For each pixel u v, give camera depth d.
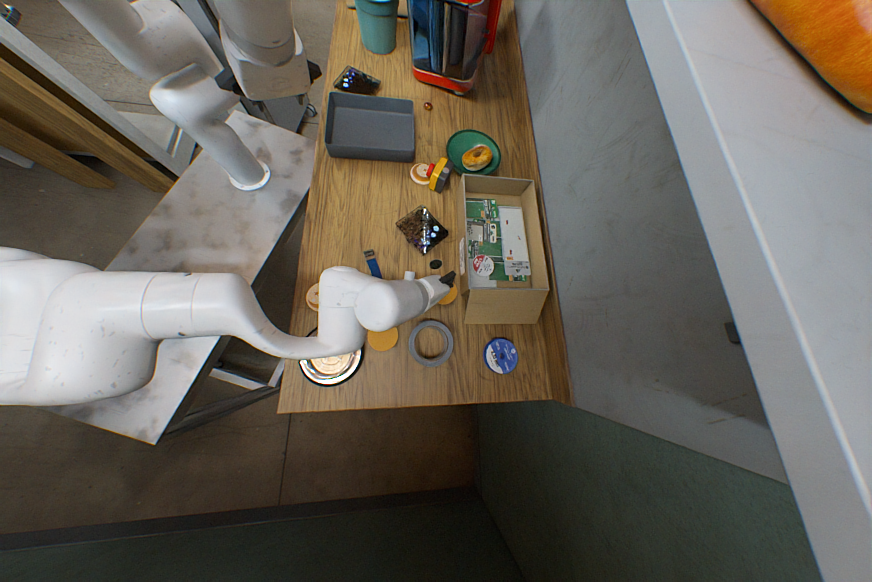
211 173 0.814
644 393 0.410
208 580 0.798
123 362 0.263
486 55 0.966
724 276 0.135
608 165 0.495
